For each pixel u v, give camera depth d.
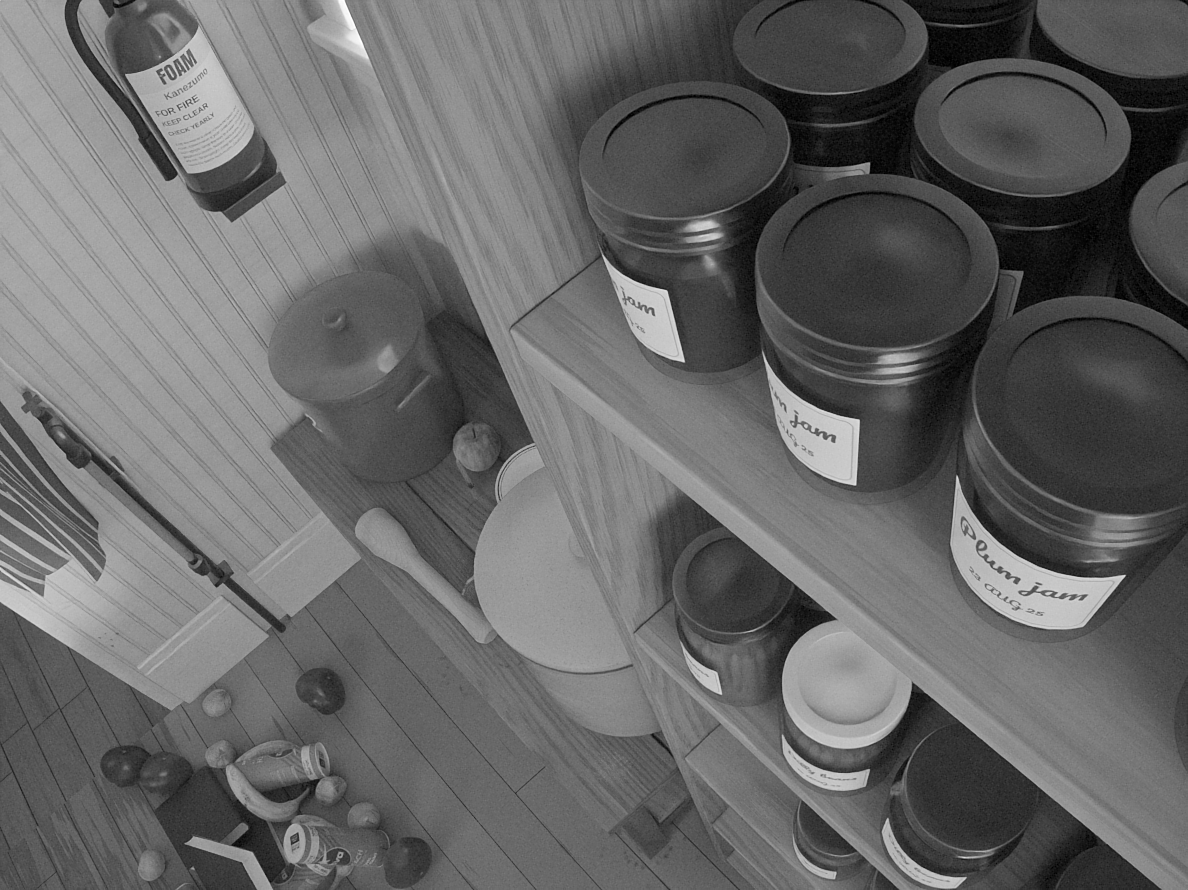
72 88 1.118
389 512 1.544
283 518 1.836
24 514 1.368
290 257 1.507
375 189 1.541
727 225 0.309
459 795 1.727
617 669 1.038
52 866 1.779
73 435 1.378
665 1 0.373
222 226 1.390
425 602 1.444
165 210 1.310
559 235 0.414
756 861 1.248
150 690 1.849
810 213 0.298
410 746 1.796
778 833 0.939
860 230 0.290
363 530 1.466
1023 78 0.315
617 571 0.638
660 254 0.320
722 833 1.278
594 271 0.434
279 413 1.679
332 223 1.524
